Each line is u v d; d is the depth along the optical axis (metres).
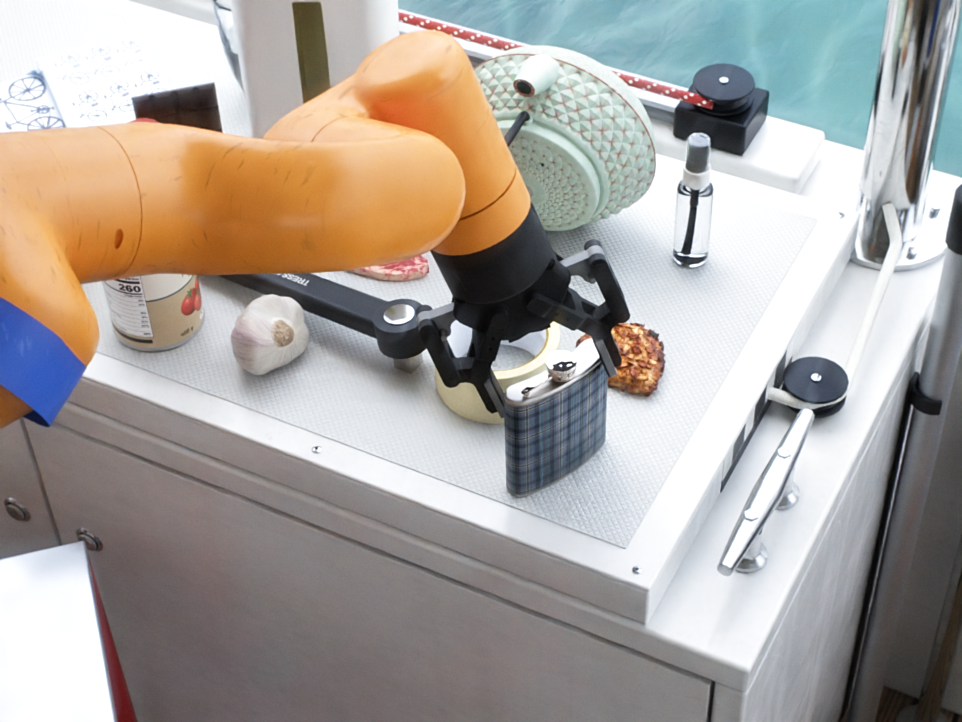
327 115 1.076
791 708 1.531
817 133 1.641
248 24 1.446
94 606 1.446
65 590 1.458
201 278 1.496
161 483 1.466
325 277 1.494
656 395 1.389
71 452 1.502
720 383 1.397
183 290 1.408
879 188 1.528
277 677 1.596
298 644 1.538
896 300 1.525
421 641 1.439
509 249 1.157
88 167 0.923
